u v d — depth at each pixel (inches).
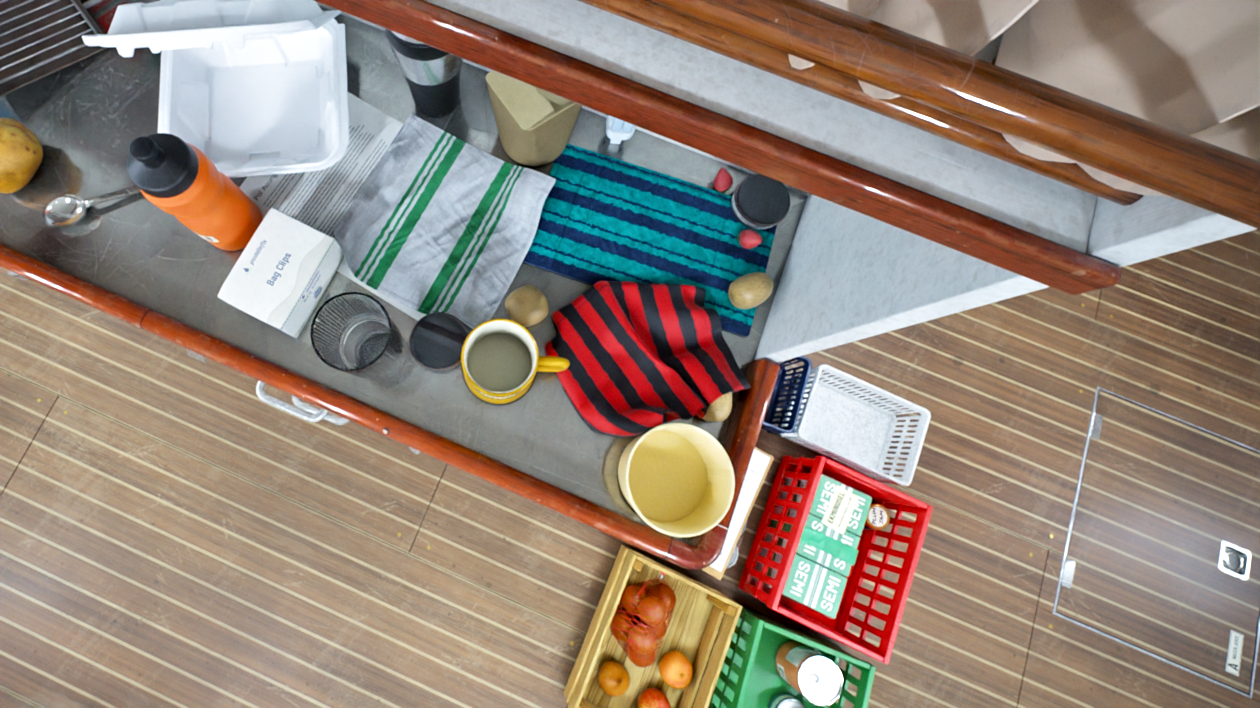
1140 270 67.57
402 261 29.36
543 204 30.03
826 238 26.08
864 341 65.21
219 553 59.36
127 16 23.44
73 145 30.45
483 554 59.77
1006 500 61.82
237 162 29.07
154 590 58.52
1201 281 67.41
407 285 29.10
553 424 27.84
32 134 29.18
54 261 29.11
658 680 57.15
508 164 30.50
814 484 54.19
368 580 59.06
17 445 61.26
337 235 29.23
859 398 63.00
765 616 57.86
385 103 31.28
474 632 58.21
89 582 58.57
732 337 28.89
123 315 27.23
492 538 60.12
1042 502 61.84
